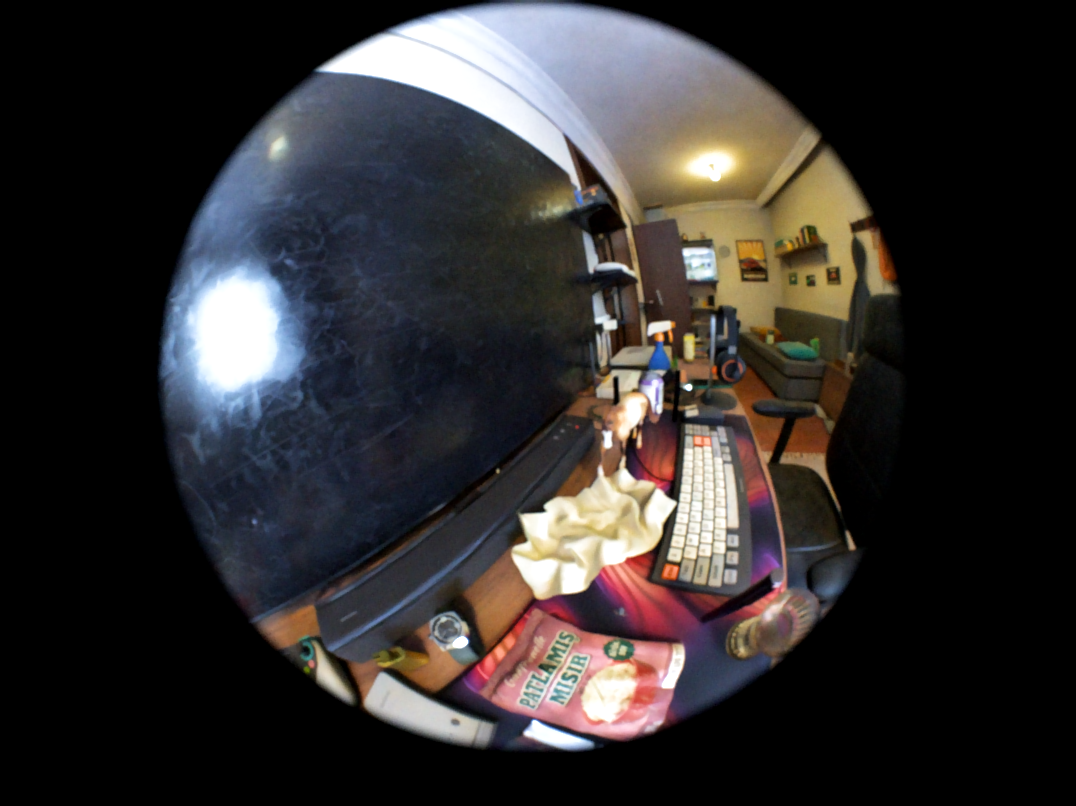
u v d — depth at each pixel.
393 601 0.104
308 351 0.129
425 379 0.247
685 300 1.921
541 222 0.411
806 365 0.827
